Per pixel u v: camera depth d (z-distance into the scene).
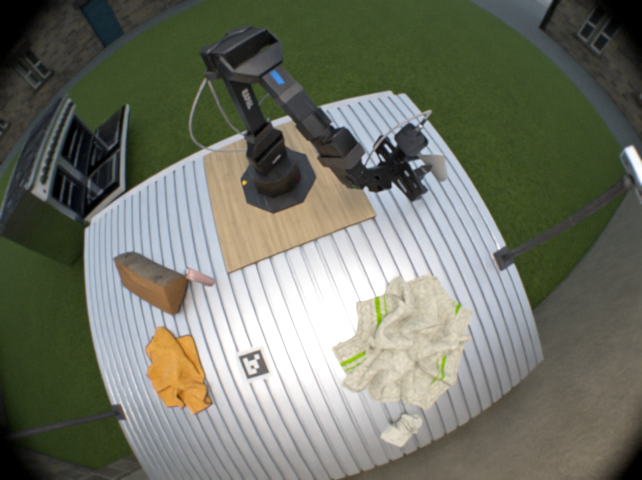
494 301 0.591
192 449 0.492
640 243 0.539
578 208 1.443
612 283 0.606
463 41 2.201
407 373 0.501
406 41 2.090
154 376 0.529
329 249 0.650
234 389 0.551
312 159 0.718
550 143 1.658
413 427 0.493
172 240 0.673
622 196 1.493
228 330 0.596
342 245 0.652
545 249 1.352
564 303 0.955
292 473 0.473
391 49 2.013
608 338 0.377
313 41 2.081
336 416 0.527
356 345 0.565
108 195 1.276
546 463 0.207
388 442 0.497
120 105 2.042
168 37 2.636
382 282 0.621
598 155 1.676
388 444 0.495
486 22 2.693
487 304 0.594
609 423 0.148
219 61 0.268
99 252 0.678
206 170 0.726
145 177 1.625
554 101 1.924
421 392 0.503
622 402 0.154
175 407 0.528
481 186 1.501
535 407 0.436
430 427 0.502
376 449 0.492
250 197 0.679
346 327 0.593
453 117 1.694
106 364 0.555
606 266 0.802
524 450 0.303
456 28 2.359
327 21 2.273
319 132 0.374
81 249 1.404
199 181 0.729
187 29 2.632
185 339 0.587
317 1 2.606
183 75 2.044
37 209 0.790
